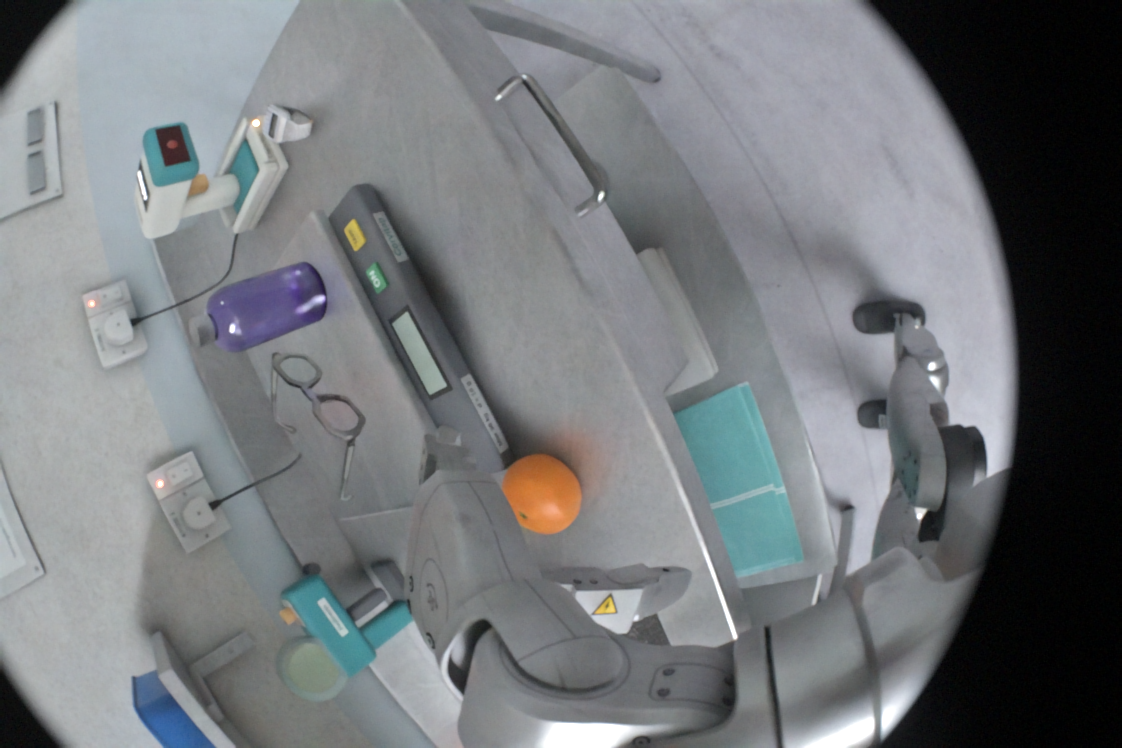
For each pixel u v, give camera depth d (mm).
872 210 754
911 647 66
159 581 577
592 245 420
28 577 431
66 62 621
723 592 346
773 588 1112
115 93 704
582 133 929
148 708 353
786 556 928
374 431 496
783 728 83
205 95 850
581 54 724
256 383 760
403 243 440
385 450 496
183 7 853
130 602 535
